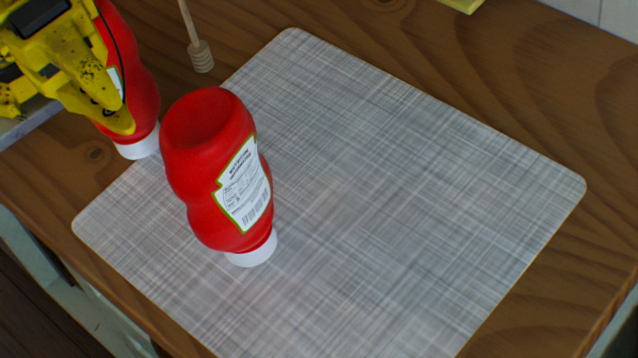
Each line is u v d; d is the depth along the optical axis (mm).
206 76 797
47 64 445
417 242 646
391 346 597
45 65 444
